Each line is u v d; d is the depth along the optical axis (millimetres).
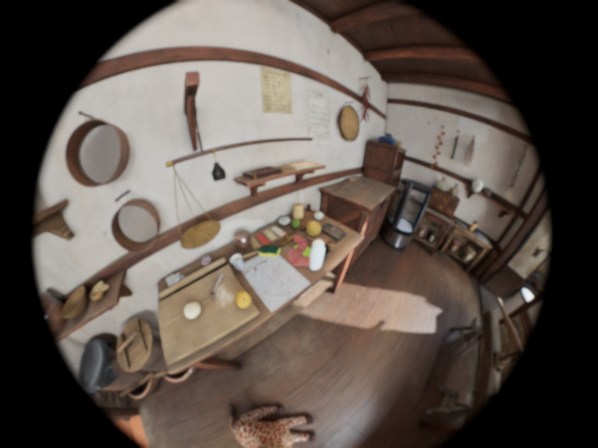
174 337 349
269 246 783
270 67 449
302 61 502
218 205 735
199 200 644
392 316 1018
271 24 246
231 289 558
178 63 207
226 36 219
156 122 313
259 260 736
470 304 782
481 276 903
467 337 446
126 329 394
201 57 240
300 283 618
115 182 293
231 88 430
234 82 417
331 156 1158
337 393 588
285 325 1080
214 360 515
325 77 647
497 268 659
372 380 615
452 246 1307
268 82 507
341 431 339
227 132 561
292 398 585
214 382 627
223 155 615
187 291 530
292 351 894
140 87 174
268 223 1061
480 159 681
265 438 246
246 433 284
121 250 404
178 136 417
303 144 904
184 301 487
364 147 1466
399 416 311
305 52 461
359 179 1471
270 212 1023
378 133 1560
